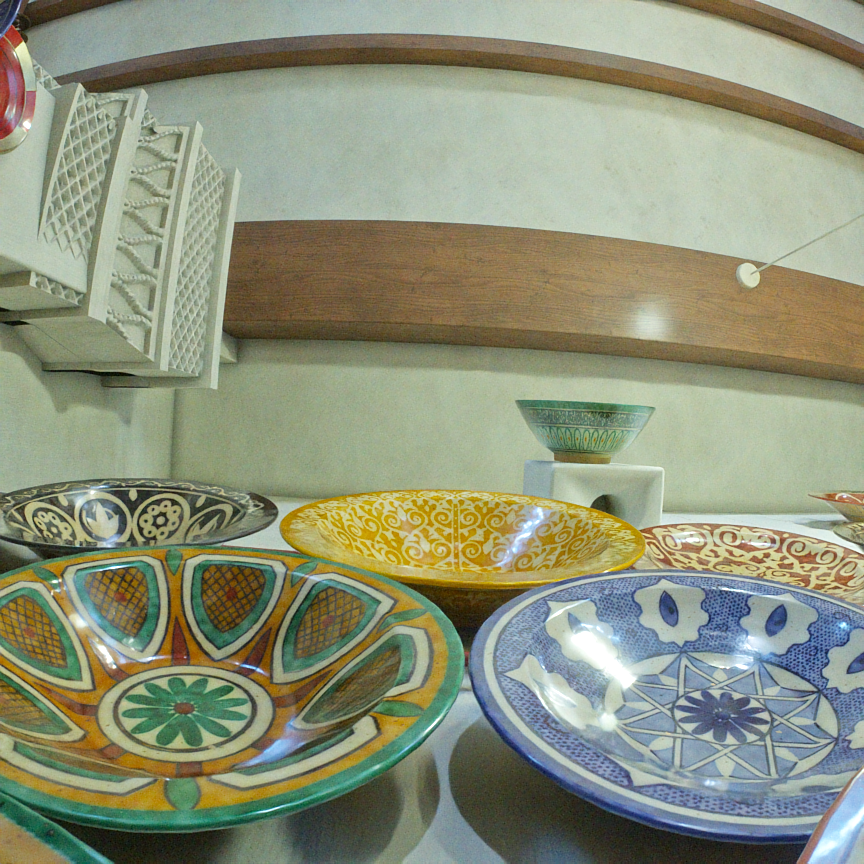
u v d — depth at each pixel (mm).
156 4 1893
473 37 1782
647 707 310
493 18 1893
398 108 1893
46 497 654
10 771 149
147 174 1041
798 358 1594
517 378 1893
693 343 1593
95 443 1372
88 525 680
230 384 1893
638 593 402
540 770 207
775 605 373
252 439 1893
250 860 198
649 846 211
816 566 670
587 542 645
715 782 223
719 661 354
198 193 1244
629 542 580
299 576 387
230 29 1893
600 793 187
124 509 727
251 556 411
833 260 1893
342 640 336
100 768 197
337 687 299
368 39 1782
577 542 662
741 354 1635
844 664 298
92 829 193
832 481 1893
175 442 1893
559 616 365
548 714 250
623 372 1893
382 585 371
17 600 292
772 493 1893
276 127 1893
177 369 1233
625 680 338
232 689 316
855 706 258
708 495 1893
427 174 1893
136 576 371
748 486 1893
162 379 1385
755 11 1782
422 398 1893
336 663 321
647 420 984
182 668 331
